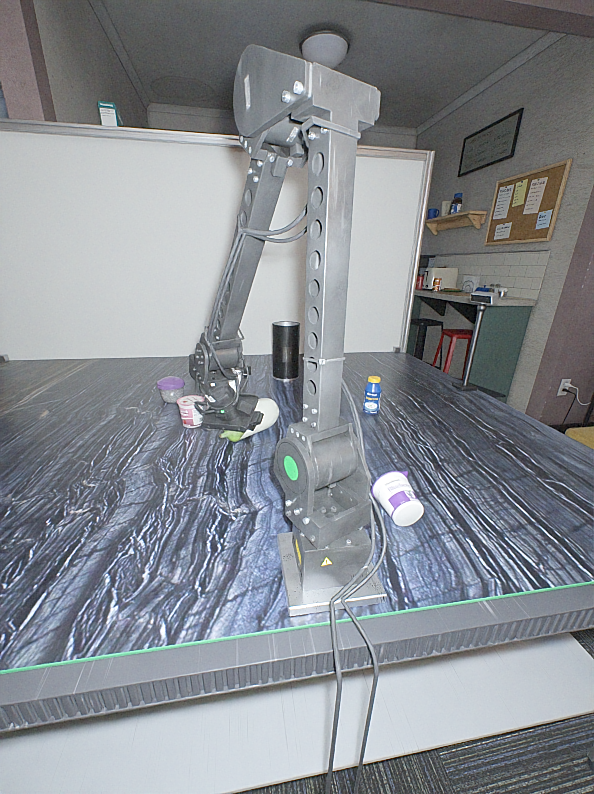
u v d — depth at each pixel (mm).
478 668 787
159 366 1378
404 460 739
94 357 1475
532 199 2245
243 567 470
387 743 660
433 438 837
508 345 2380
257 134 341
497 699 730
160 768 621
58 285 1350
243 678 368
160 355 1517
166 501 598
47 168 1208
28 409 957
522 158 2317
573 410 2320
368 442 812
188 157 1263
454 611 418
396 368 1411
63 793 589
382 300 1587
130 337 1468
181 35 2131
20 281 1324
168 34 2124
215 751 645
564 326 2088
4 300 1339
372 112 304
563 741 842
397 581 454
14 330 1385
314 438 389
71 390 1104
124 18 1990
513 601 432
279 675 377
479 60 2330
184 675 349
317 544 391
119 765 624
